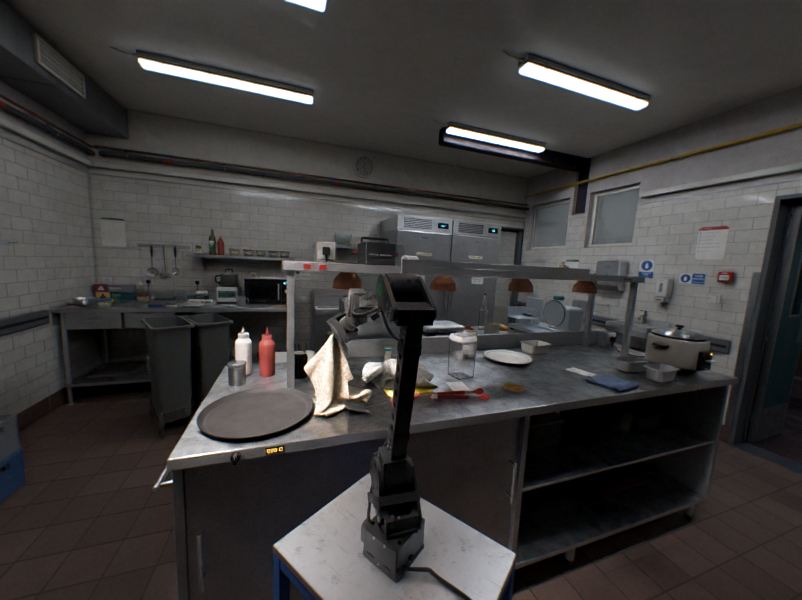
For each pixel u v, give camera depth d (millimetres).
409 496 616
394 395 598
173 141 3334
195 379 2645
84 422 2526
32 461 2039
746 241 2565
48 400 2630
